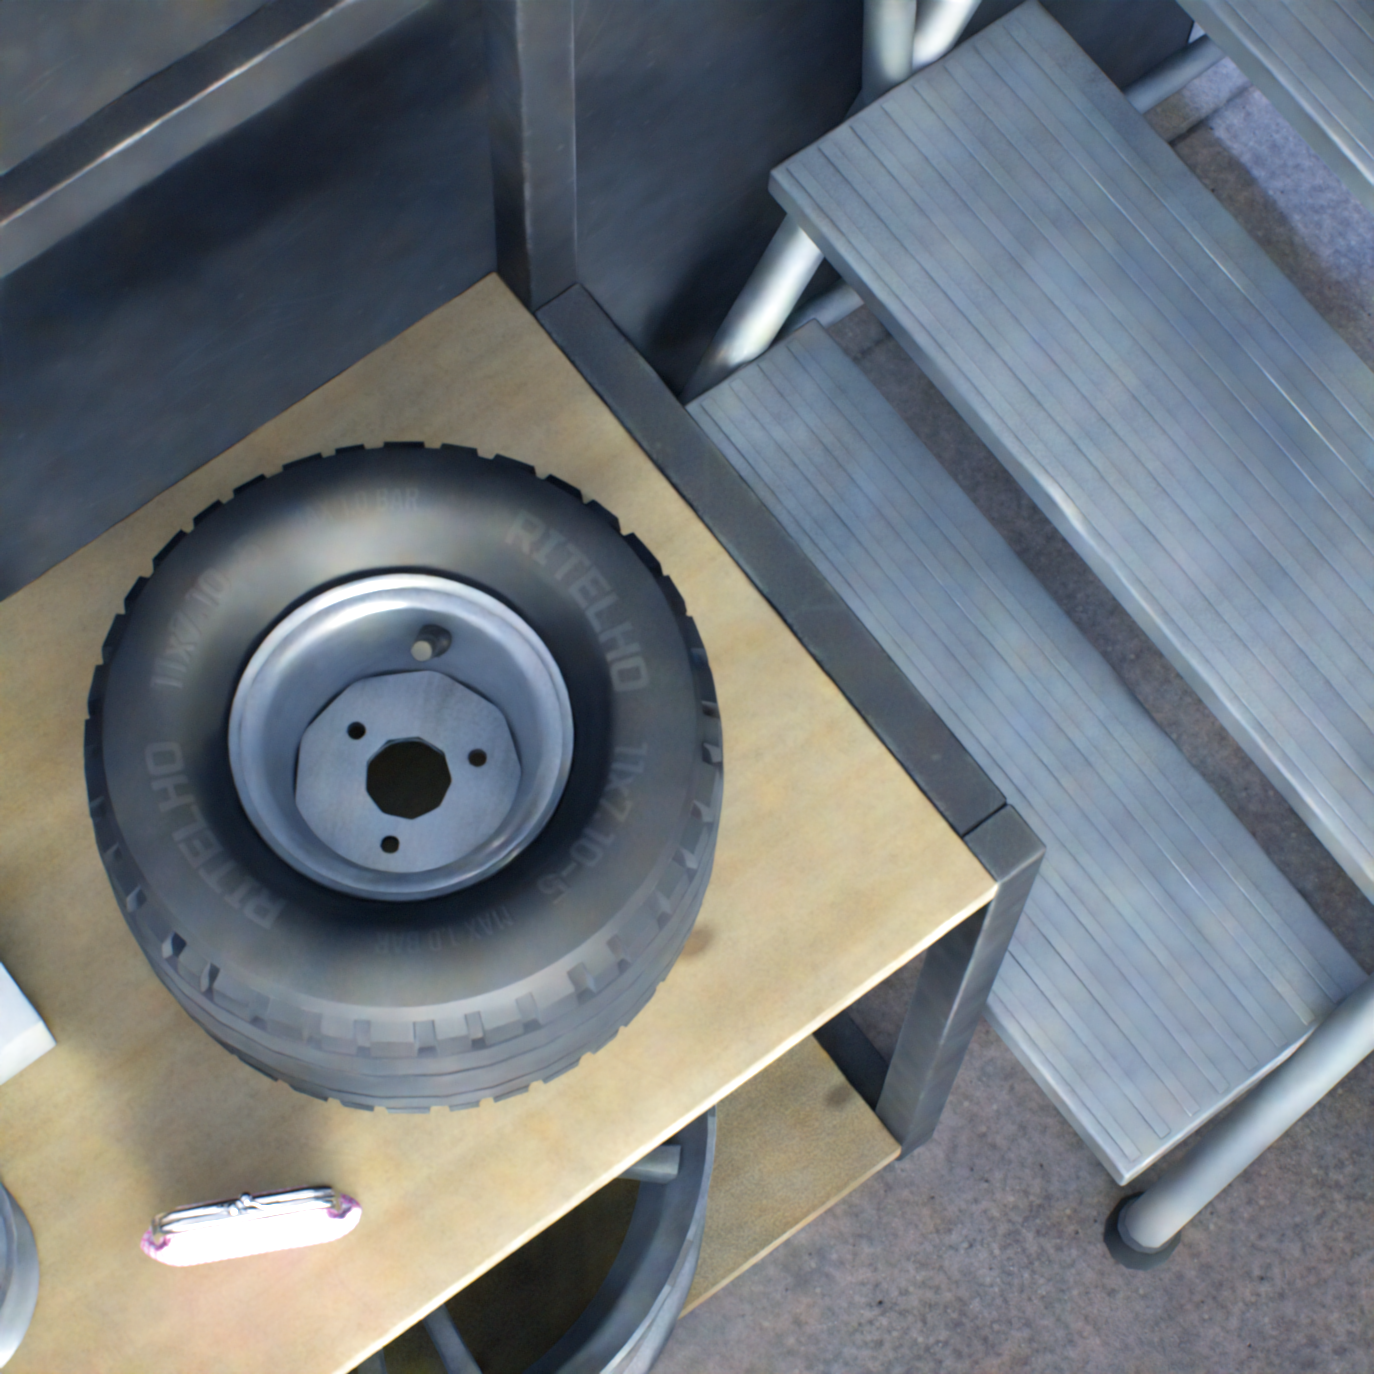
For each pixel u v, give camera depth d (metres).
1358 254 2.460
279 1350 1.577
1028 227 1.917
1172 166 1.932
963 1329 2.205
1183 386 1.885
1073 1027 2.019
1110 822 2.062
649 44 1.886
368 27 1.415
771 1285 2.212
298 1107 1.615
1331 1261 2.222
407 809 1.663
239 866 1.469
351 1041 1.467
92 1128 1.610
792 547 1.710
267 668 1.526
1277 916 2.042
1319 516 1.863
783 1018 1.632
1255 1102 2.065
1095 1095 2.008
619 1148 1.611
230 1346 1.577
